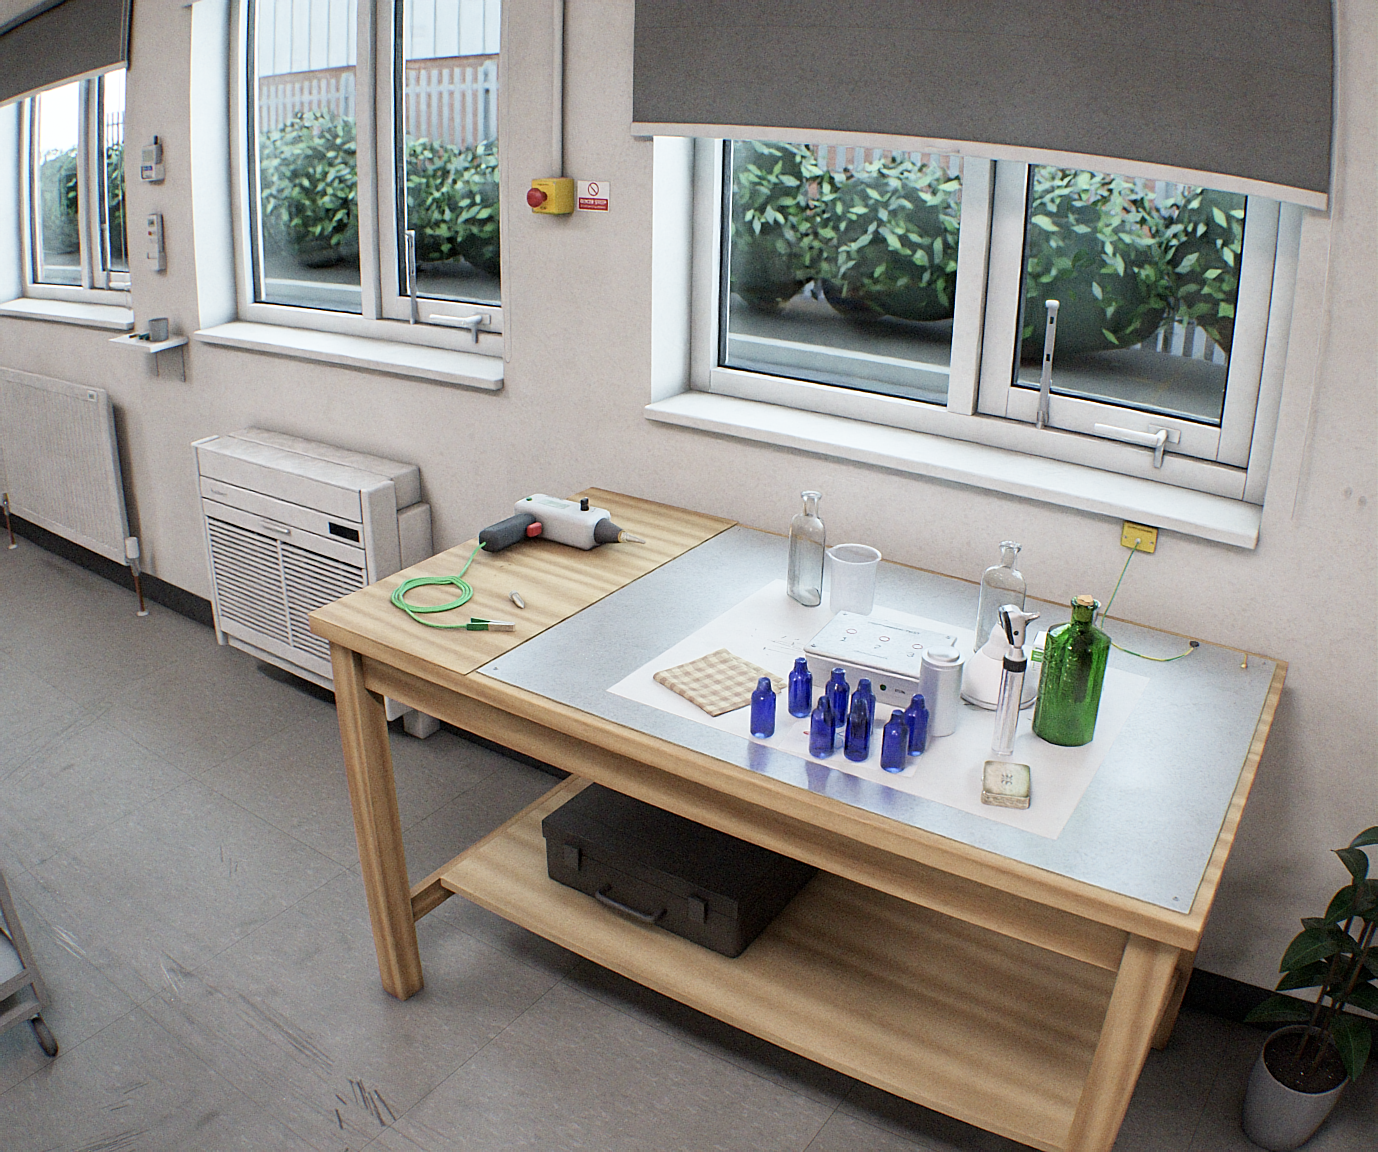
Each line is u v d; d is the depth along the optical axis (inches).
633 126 84.67
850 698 64.66
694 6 78.92
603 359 94.74
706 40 79.37
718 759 58.86
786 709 63.41
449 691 69.78
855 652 64.65
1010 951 78.97
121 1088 72.40
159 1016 80.06
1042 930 52.61
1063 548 78.93
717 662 67.84
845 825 54.87
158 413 134.05
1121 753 59.59
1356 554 67.65
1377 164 58.84
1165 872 50.11
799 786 56.63
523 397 100.70
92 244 143.71
